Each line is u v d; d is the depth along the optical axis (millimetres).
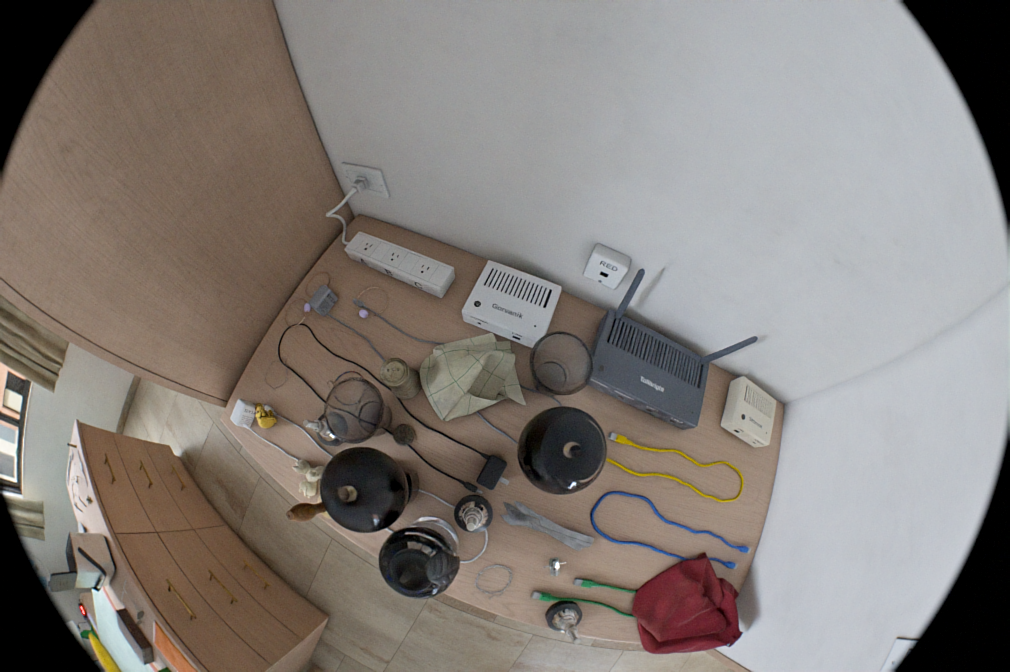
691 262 357
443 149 385
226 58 166
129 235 164
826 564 160
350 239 611
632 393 442
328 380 477
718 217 276
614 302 526
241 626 355
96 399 626
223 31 127
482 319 491
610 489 421
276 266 493
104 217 112
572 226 418
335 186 551
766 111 143
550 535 379
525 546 382
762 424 415
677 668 603
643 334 486
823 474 279
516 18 181
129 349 205
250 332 482
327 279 565
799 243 223
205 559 501
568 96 246
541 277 568
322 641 664
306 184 472
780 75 104
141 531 313
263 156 344
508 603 337
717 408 478
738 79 137
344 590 816
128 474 437
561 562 369
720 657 209
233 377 462
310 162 451
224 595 424
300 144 404
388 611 797
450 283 557
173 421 1004
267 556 819
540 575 360
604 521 398
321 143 449
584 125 270
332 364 490
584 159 311
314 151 445
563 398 484
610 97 226
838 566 133
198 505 730
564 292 569
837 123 93
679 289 413
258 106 276
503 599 340
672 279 404
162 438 942
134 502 375
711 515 390
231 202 329
